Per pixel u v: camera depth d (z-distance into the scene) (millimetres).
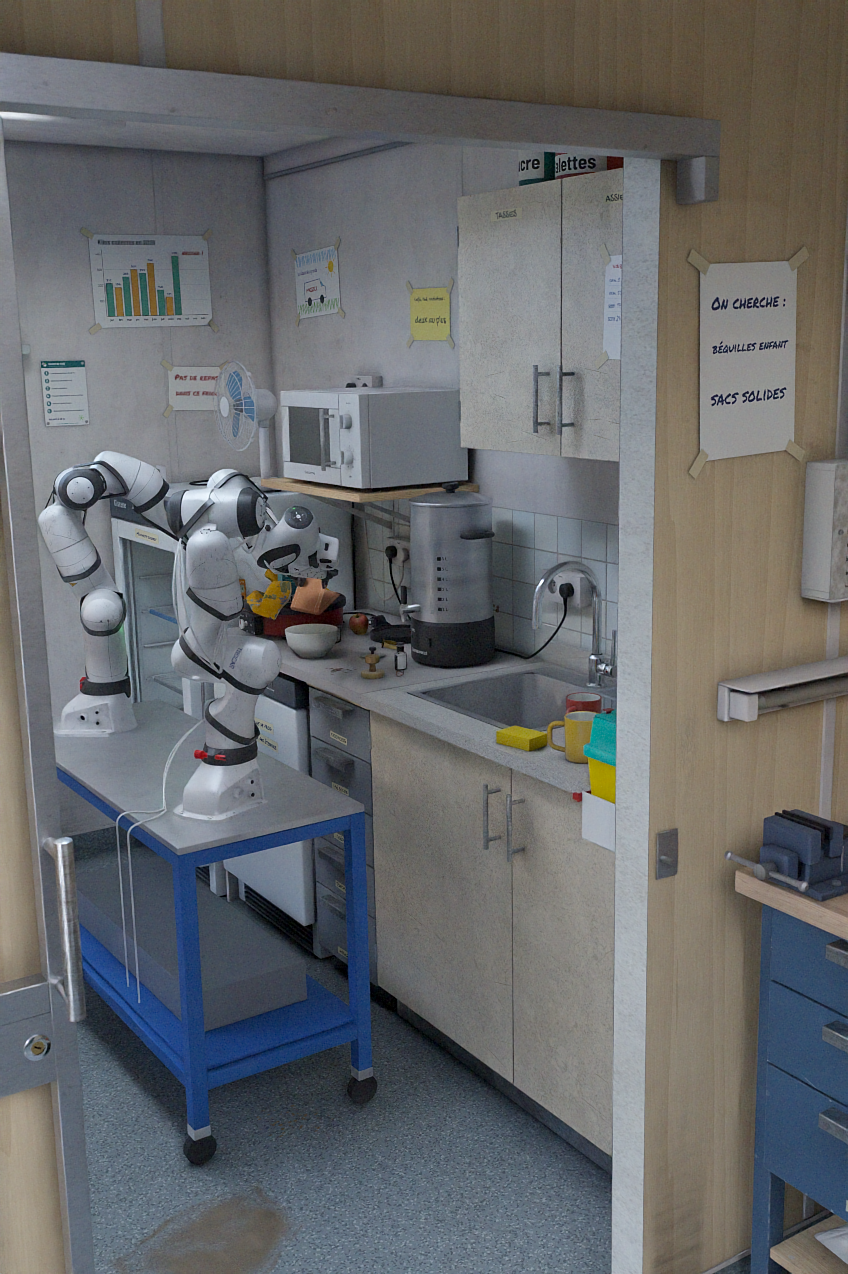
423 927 3334
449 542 3569
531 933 2942
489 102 1732
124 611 3691
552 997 2908
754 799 2317
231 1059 2994
